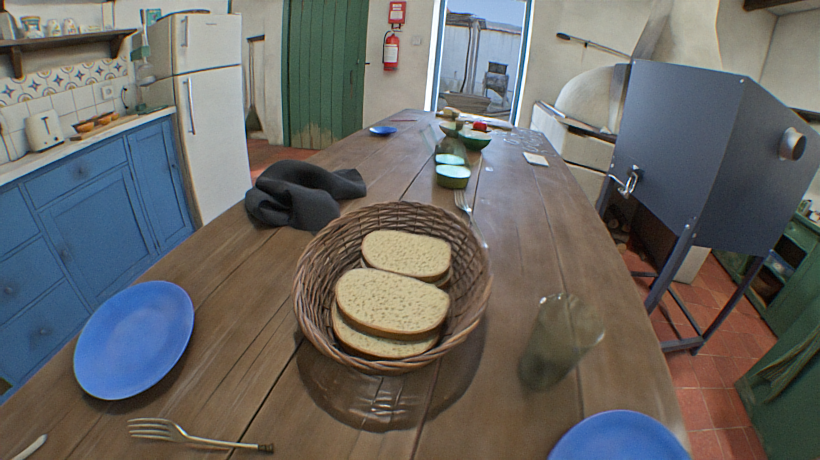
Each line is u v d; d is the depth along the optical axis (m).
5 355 0.427
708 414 0.760
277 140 3.467
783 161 0.470
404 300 0.335
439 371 0.297
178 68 1.115
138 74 1.049
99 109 1.044
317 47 2.650
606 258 0.501
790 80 1.093
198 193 1.560
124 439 0.154
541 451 0.214
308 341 0.314
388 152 0.901
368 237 0.434
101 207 0.924
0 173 0.425
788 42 1.011
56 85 0.717
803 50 0.886
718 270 1.822
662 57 1.029
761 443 0.538
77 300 0.807
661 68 0.739
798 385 0.475
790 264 1.193
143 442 0.161
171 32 1.003
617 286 0.429
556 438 0.224
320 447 0.212
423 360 0.232
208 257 0.415
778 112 0.397
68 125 0.867
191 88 1.261
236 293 0.360
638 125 0.945
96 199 0.886
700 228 0.658
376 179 0.712
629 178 1.035
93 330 0.229
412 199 0.634
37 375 0.155
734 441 0.603
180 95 1.203
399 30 2.629
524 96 2.676
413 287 0.355
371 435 0.230
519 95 2.944
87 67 0.860
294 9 2.434
